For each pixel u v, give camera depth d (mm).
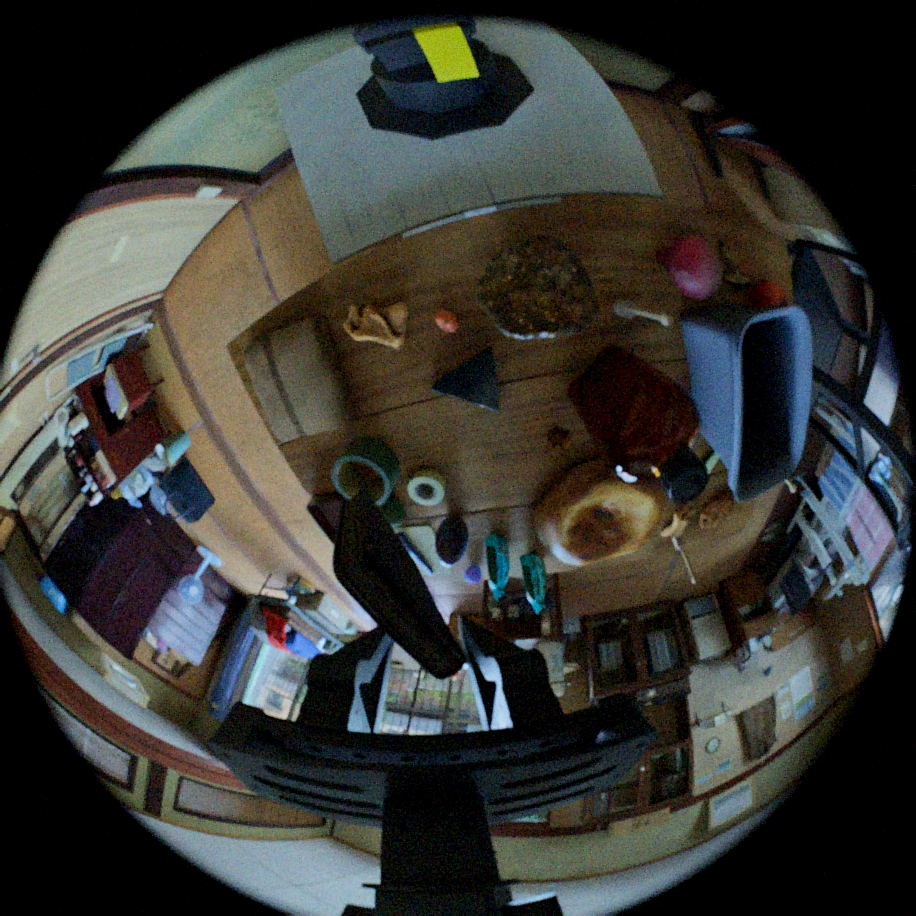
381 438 402
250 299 876
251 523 1881
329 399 332
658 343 258
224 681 2157
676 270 171
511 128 140
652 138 266
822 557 632
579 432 351
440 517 482
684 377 273
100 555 1211
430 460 414
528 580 439
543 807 51
